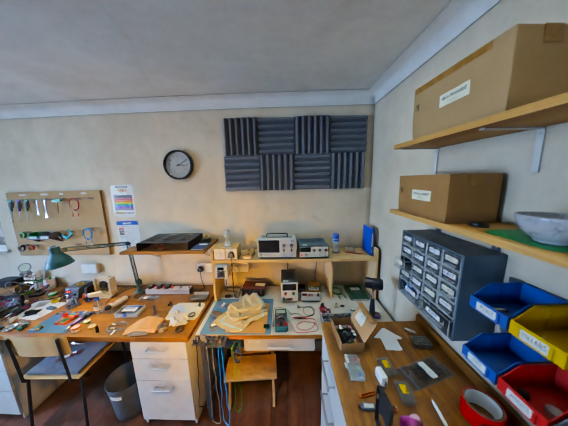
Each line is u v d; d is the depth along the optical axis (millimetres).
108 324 1345
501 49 475
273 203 1711
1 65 1035
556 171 520
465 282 659
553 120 478
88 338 1239
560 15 498
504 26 631
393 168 1318
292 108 1580
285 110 1584
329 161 1603
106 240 1777
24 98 1443
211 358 1651
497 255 642
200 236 1700
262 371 1485
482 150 720
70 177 1709
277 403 1480
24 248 1761
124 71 1148
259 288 1635
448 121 637
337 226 1733
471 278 656
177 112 1603
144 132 1634
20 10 713
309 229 1742
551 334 479
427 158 1002
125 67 1109
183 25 822
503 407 643
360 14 789
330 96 1532
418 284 873
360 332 951
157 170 1684
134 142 1649
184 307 1513
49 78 1188
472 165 761
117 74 1177
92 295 1425
